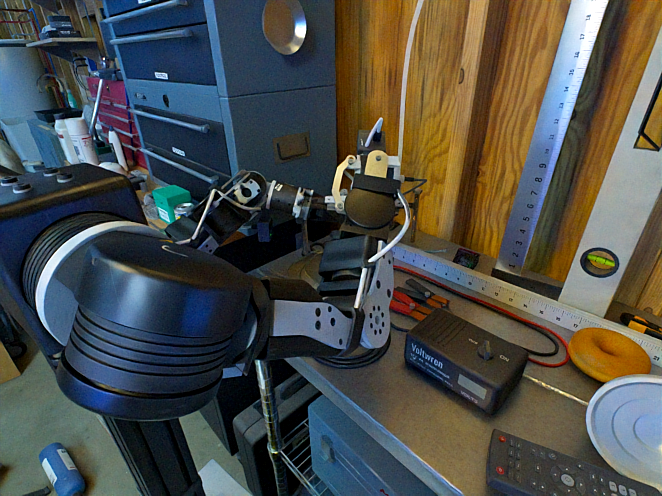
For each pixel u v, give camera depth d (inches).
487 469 15.02
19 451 54.43
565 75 23.19
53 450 51.42
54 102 145.78
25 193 10.59
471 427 17.47
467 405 18.54
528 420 17.70
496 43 28.42
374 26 36.78
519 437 15.97
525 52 28.01
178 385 8.23
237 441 42.61
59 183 11.33
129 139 55.81
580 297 23.29
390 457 27.26
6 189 10.99
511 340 22.51
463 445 16.70
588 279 22.68
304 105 33.05
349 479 29.92
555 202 30.18
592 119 26.42
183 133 36.18
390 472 26.30
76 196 10.95
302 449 46.19
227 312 8.59
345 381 20.12
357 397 19.17
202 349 8.46
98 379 7.71
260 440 39.23
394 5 34.44
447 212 34.13
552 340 22.23
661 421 14.59
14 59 130.15
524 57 28.18
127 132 54.96
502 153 31.93
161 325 7.64
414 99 36.36
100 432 56.78
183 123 32.73
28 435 56.71
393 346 22.37
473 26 26.88
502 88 30.09
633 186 19.85
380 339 15.23
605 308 22.43
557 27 26.04
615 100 25.12
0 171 14.45
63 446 54.92
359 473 28.08
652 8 22.32
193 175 38.10
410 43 30.50
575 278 23.20
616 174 20.24
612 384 15.24
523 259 27.80
